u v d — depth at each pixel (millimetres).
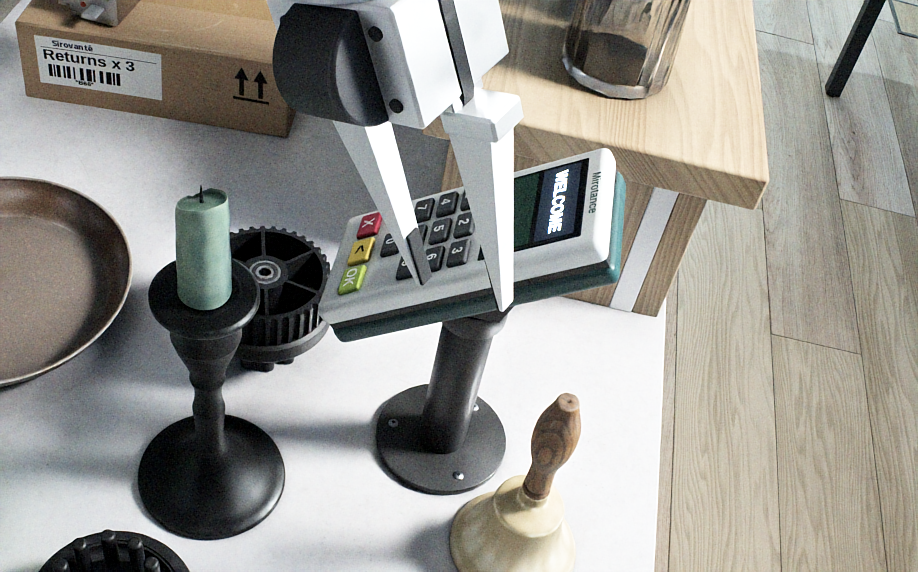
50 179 843
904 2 3238
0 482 651
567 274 539
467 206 589
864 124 2719
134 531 643
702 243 2296
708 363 2057
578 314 823
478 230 479
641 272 800
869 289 2275
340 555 654
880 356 2138
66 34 857
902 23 3136
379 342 776
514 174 594
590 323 819
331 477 692
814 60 2902
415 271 535
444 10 405
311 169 895
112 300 752
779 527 1816
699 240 2302
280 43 406
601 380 781
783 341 2128
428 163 921
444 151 935
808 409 2012
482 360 643
